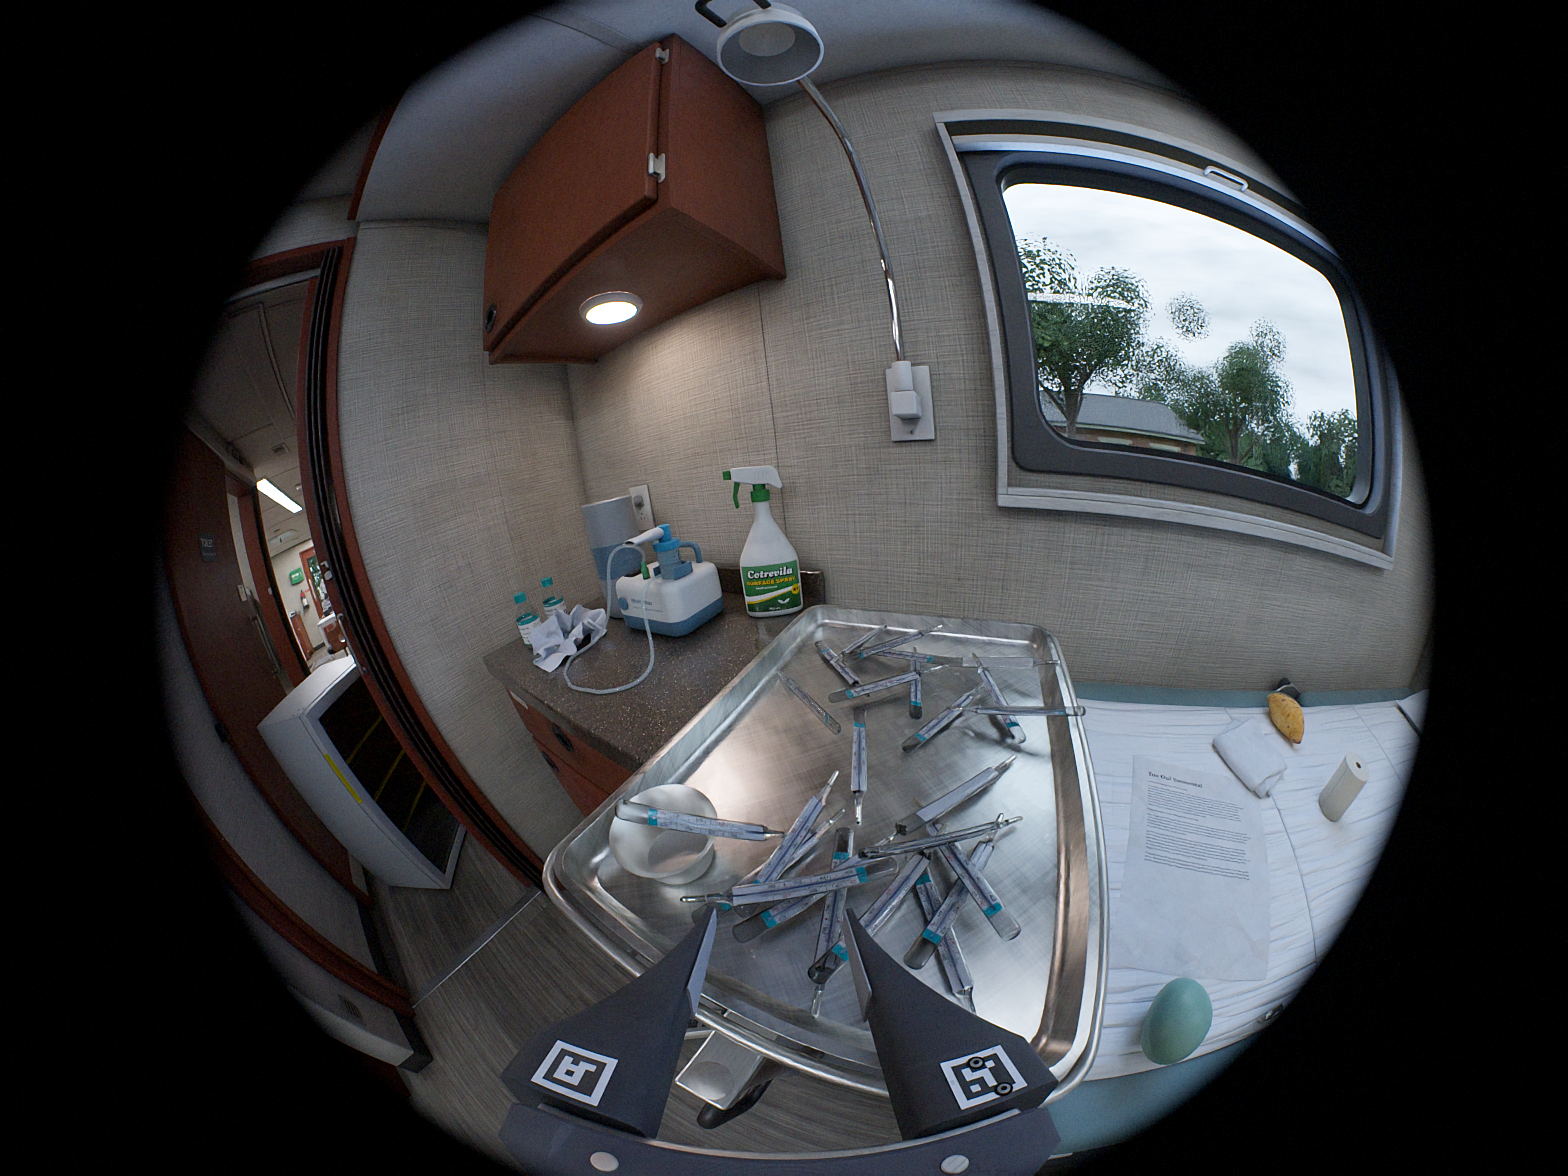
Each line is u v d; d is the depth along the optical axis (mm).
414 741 517
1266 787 149
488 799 672
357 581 400
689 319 602
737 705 350
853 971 96
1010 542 523
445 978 354
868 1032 89
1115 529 429
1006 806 204
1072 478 438
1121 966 111
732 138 280
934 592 616
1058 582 506
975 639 417
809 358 547
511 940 594
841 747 289
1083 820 154
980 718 293
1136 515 374
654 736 383
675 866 189
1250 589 310
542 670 541
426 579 561
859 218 396
